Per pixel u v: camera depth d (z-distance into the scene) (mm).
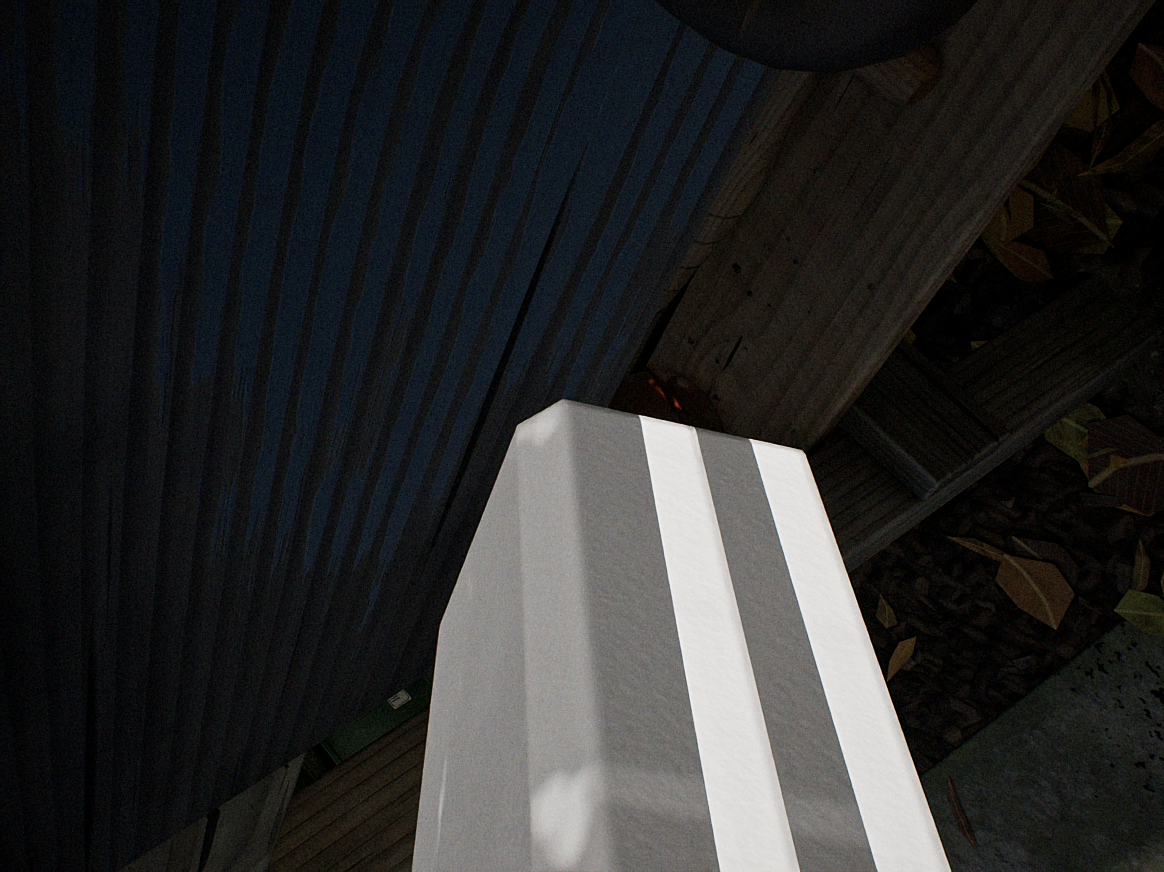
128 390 150
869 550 895
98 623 190
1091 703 1234
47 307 131
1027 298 1081
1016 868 1412
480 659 77
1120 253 1009
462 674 81
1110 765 1254
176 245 136
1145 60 925
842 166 771
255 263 147
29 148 114
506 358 210
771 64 105
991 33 672
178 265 139
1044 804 1338
